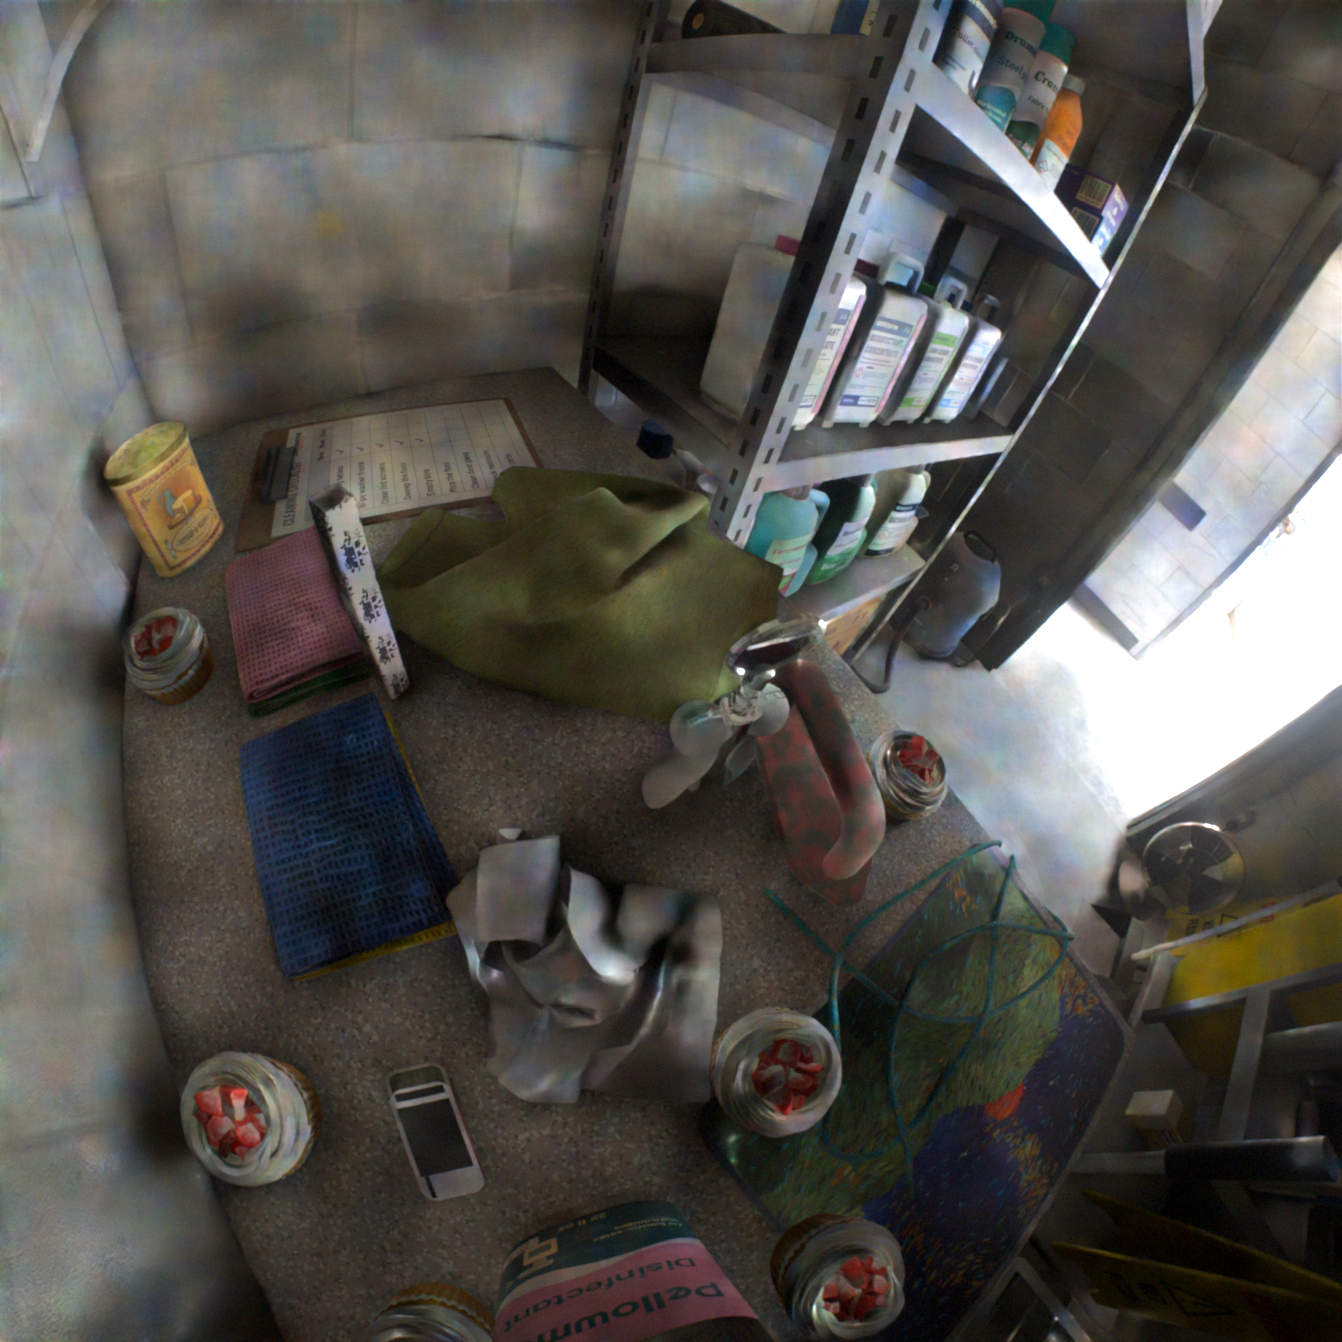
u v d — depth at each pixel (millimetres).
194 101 200
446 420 539
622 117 436
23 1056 67
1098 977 996
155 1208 75
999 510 1604
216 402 442
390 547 401
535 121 406
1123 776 1634
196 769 245
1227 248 633
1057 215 416
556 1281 93
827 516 949
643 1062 209
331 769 245
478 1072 192
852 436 638
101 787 196
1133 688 2059
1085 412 1215
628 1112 193
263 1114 123
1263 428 1292
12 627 144
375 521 413
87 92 134
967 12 223
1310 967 475
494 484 476
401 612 325
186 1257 69
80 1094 80
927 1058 224
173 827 218
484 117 375
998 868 317
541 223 518
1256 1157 114
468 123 373
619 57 374
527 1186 158
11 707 133
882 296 481
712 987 223
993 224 761
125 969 149
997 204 588
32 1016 80
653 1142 184
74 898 136
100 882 162
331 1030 184
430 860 232
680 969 244
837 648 1475
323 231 384
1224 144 493
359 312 482
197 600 320
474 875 235
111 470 241
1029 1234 142
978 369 713
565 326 660
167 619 248
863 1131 193
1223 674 2567
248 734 271
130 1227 60
